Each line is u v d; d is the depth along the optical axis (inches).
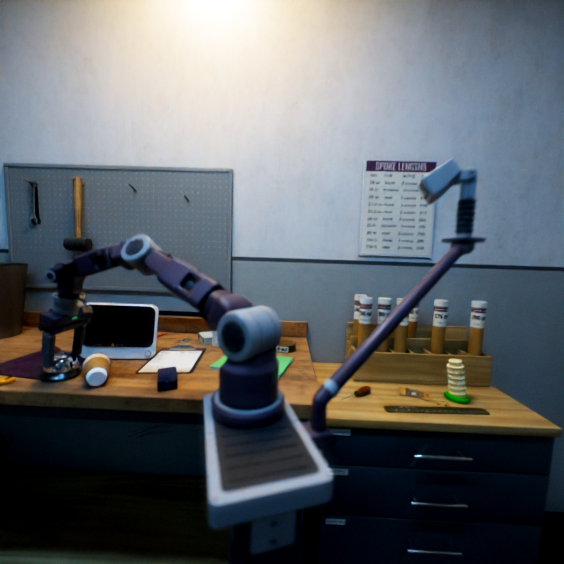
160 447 54.25
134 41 47.27
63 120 48.82
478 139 47.34
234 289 50.89
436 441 33.59
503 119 46.93
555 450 52.24
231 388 17.52
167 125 48.44
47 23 47.35
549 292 49.47
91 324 36.05
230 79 47.45
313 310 50.88
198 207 49.03
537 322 50.04
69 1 46.93
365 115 47.44
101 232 49.90
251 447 15.46
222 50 47.04
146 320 37.24
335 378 18.96
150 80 47.80
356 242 49.52
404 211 48.40
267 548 13.11
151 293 51.36
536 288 49.47
